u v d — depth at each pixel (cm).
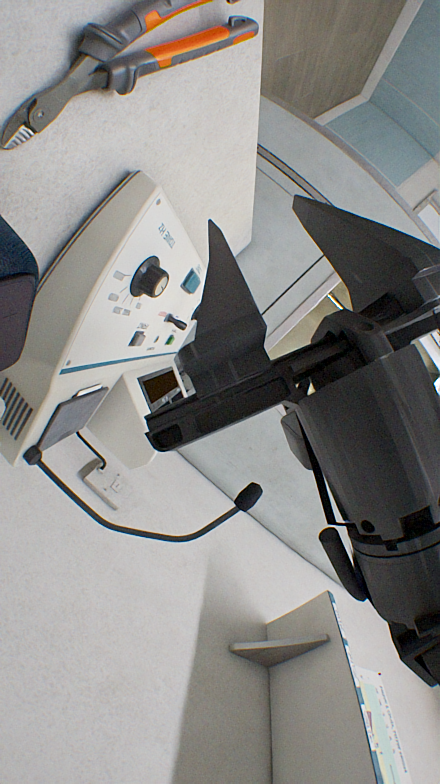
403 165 143.7
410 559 7.1
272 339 73.7
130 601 32.9
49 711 11.8
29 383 22.4
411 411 7.4
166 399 53.5
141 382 44.3
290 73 78.8
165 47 7.2
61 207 16.2
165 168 21.4
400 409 7.4
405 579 7.2
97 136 12.6
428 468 7.1
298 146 60.6
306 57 67.9
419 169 142.5
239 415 10.5
